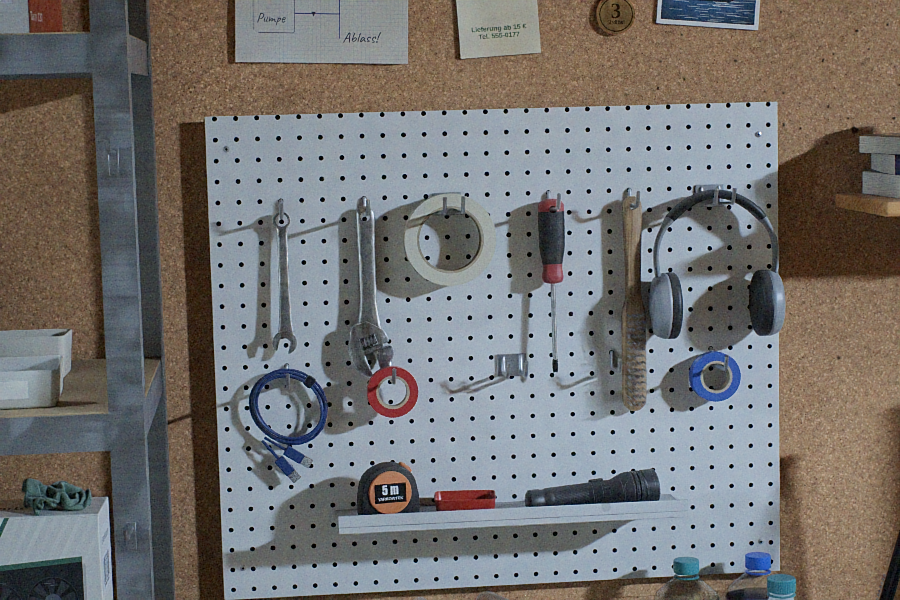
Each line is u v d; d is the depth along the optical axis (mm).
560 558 2322
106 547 2192
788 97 2310
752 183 2295
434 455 2290
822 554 2382
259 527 2277
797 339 2347
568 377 2297
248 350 2251
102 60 1806
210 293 2261
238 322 2246
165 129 2234
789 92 2310
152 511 2262
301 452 2272
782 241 2330
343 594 2321
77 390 1990
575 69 2278
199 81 2231
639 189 2280
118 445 1850
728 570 2347
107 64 1807
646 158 2277
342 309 2258
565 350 2293
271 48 2230
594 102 2285
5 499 2263
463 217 2261
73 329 2249
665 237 2291
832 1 2303
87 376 2090
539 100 2278
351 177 2241
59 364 1909
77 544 2133
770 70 2304
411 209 2253
